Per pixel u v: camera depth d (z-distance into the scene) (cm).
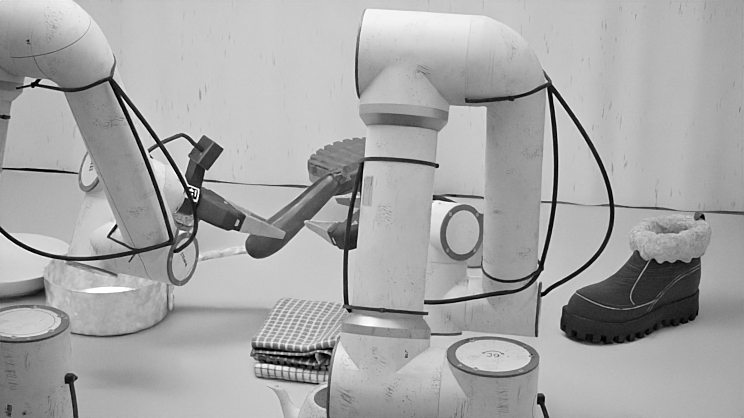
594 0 304.5
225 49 315.7
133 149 213.1
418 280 199.9
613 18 305.9
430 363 197.3
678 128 311.5
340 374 197.3
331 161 292.9
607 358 249.2
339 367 197.7
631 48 307.5
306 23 313.0
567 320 254.3
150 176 213.8
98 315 249.9
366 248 199.7
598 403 234.2
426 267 202.0
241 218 242.0
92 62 202.2
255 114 319.5
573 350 251.7
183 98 320.5
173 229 225.8
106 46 204.4
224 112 320.2
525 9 306.4
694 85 307.7
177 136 237.4
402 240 198.5
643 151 314.1
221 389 235.0
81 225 231.5
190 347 248.6
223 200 243.3
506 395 194.0
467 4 308.6
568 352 250.9
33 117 326.2
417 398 195.7
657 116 311.9
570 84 311.2
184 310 262.3
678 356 250.6
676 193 315.7
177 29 315.7
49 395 202.5
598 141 313.6
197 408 229.0
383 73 198.8
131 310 251.2
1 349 199.0
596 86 309.8
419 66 198.0
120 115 208.9
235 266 281.4
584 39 307.4
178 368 241.3
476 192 321.3
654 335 258.1
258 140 321.4
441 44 197.6
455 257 221.7
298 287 273.0
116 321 250.7
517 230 212.5
